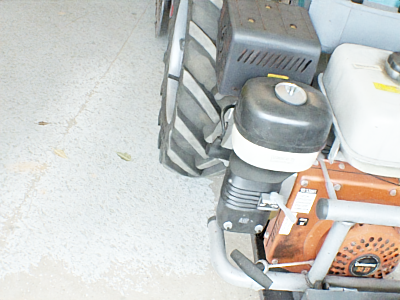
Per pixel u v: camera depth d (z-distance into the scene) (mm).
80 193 1396
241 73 1016
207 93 1185
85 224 1325
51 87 1695
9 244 1231
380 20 1113
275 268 1223
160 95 1666
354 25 1118
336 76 1054
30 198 1347
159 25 1943
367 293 929
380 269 1077
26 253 1224
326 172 996
